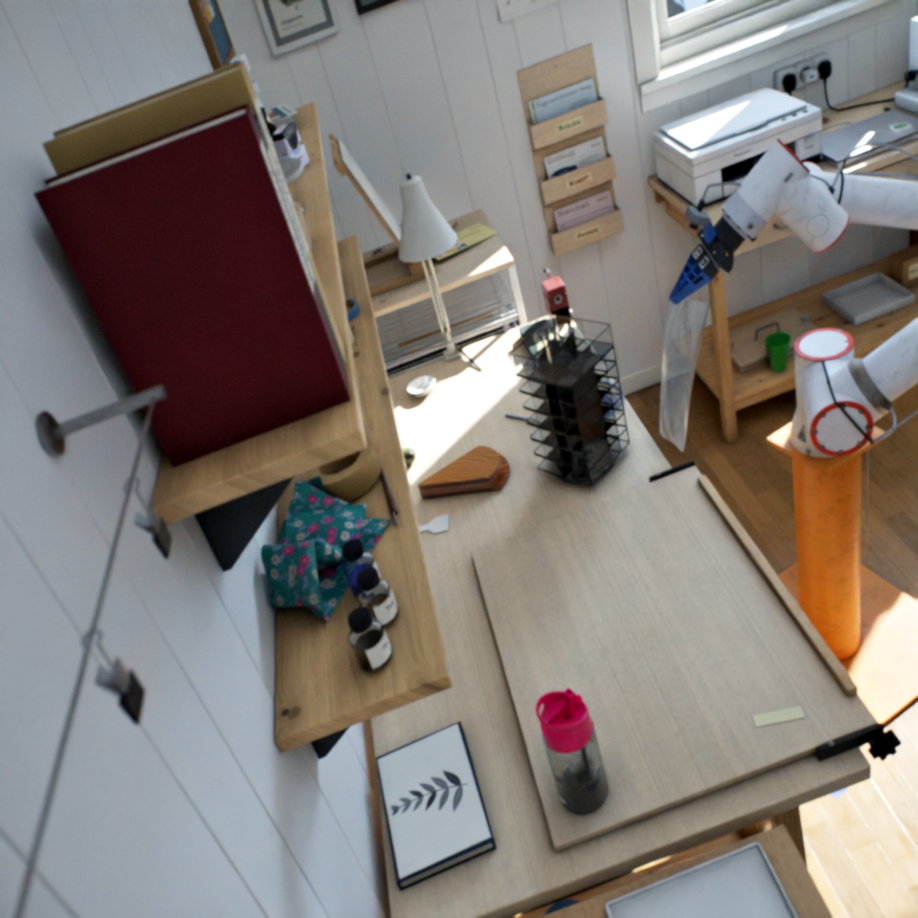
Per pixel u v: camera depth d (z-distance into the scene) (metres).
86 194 0.681
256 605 1.025
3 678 0.479
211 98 0.730
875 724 1.145
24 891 0.309
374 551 1.134
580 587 1.504
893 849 1.772
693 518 1.555
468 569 1.652
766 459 2.808
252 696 0.908
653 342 3.249
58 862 0.479
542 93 2.726
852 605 2.049
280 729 0.941
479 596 1.586
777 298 3.257
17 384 0.597
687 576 1.451
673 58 2.829
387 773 1.317
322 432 0.781
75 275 0.709
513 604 1.520
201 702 0.764
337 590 1.087
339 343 0.869
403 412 2.183
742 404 2.875
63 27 0.943
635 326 3.201
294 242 0.733
